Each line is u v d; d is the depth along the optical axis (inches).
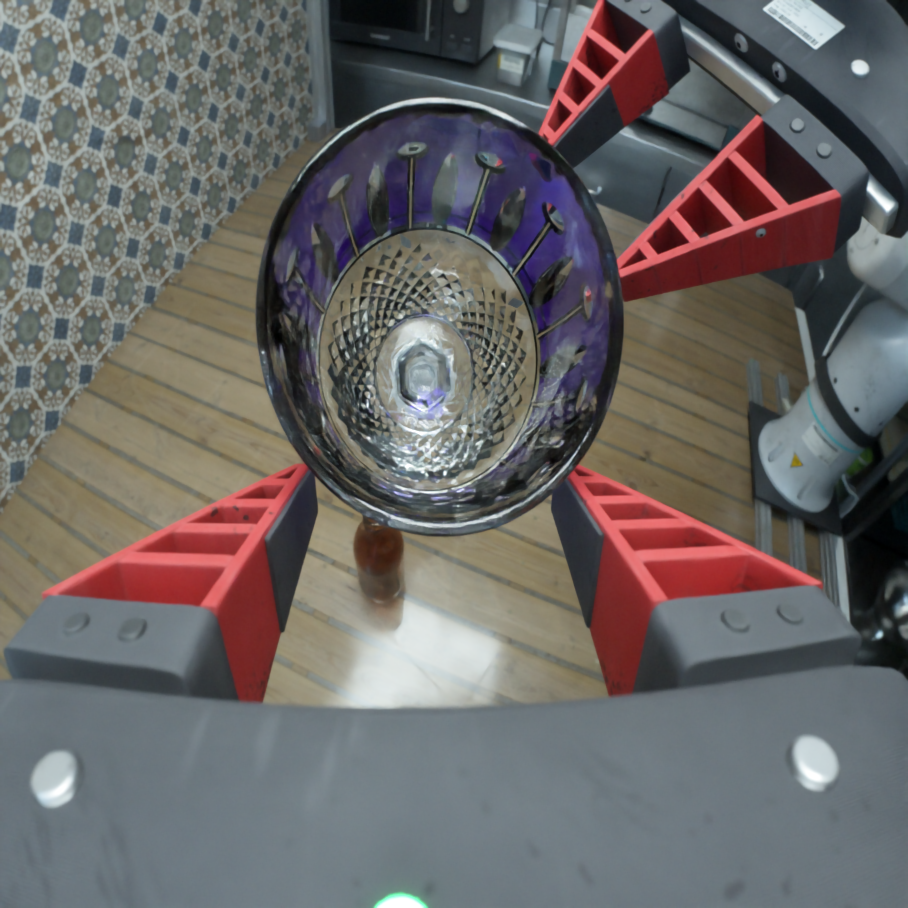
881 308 20.52
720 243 4.94
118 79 22.80
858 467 59.31
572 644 23.52
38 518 23.52
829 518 27.38
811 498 26.98
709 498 28.48
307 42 39.22
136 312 31.03
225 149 34.54
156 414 27.71
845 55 3.97
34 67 17.27
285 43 36.42
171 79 26.74
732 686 2.07
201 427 27.56
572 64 6.48
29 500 23.96
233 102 33.38
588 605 3.99
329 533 25.18
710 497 28.52
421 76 47.16
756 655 2.43
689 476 29.13
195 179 32.54
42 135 19.41
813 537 27.82
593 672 22.91
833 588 25.38
